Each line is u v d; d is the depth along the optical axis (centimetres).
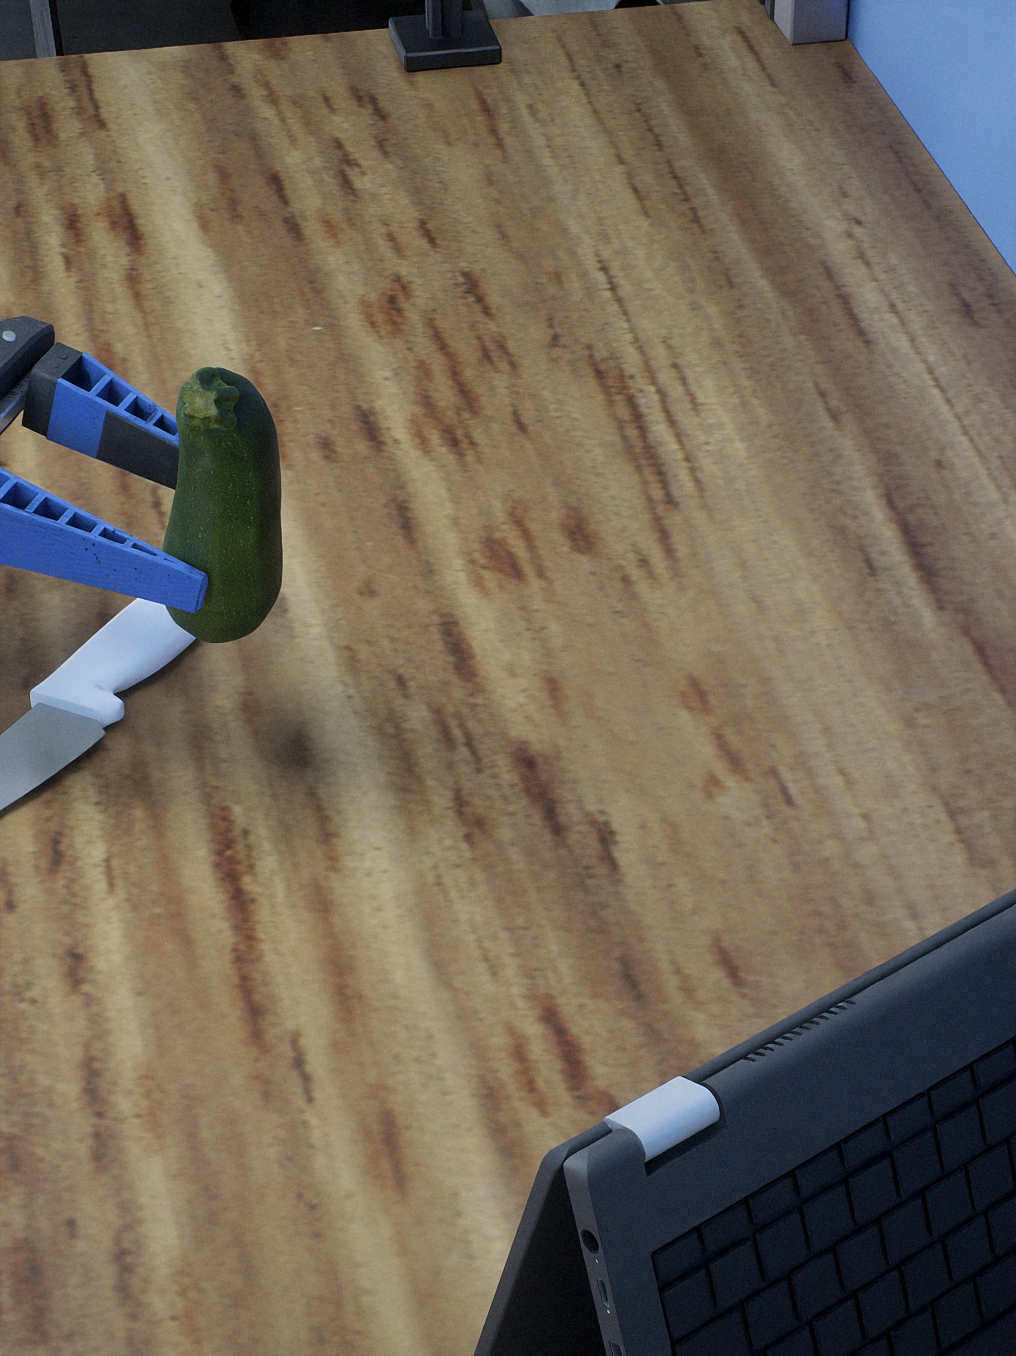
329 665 147.4
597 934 131.2
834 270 178.7
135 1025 126.9
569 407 166.5
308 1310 114.2
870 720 143.4
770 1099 94.2
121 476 161.3
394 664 147.4
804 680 146.0
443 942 130.9
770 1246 95.1
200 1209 118.4
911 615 150.3
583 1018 127.0
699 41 204.5
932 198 185.9
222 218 184.7
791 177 188.3
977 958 98.5
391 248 181.4
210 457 124.7
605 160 190.5
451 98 197.8
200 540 130.2
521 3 340.8
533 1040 125.9
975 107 181.4
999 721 143.2
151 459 137.7
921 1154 98.3
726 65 201.4
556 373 169.5
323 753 141.7
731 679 146.1
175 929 131.8
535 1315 99.0
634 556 154.7
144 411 138.4
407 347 171.9
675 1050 125.4
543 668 147.0
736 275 178.3
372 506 158.7
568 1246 96.6
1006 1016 99.6
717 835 136.6
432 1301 114.5
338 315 175.0
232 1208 118.4
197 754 141.8
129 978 129.3
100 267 179.9
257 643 148.9
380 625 150.0
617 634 149.2
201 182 188.6
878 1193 97.4
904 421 165.0
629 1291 92.1
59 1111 122.8
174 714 144.3
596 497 159.2
